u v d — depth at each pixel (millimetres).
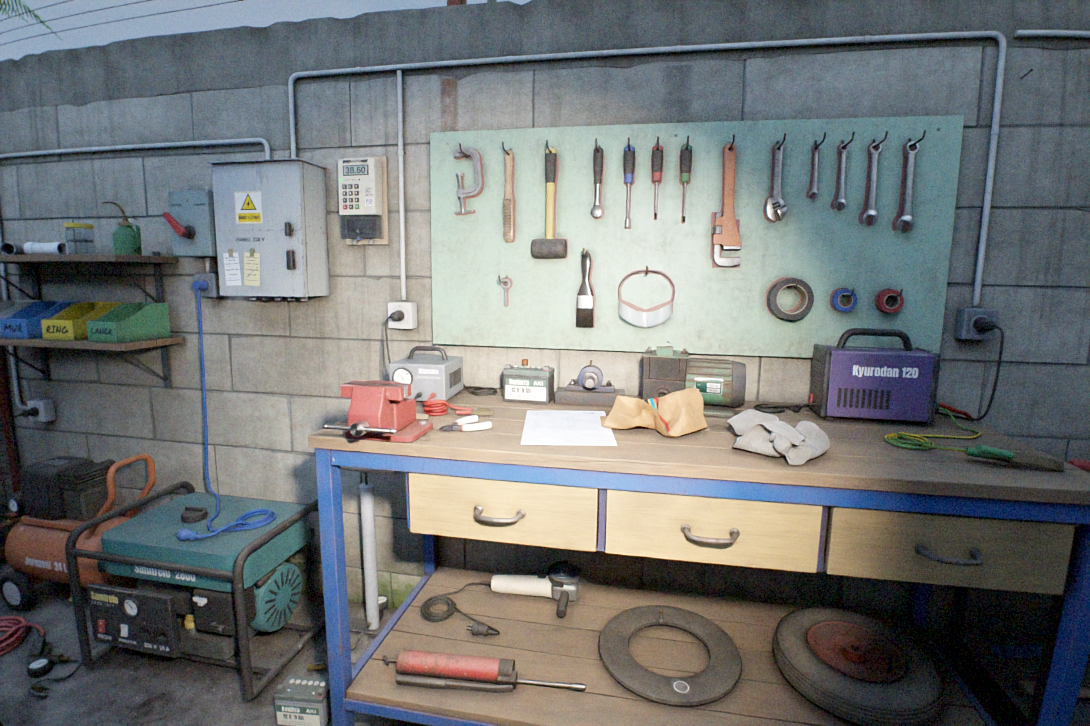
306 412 1876
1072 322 1407
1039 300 1415
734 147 1447
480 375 1737
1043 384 1440
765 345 1527
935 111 1401
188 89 1796
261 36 1718
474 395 1616
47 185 1955
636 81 1530
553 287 1617
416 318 1742
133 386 2004
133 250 1753
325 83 1703
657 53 1508
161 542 1514
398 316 1674
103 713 1410
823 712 1224
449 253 1663
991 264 1426
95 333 1727
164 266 1905
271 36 1712
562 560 1770
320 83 1706
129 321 1742
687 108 1514
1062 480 956
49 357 2061
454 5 1596
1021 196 1391
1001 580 966
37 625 1712
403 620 1546
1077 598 949
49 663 1551
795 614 1459
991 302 1438
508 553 1803
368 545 1739
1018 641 1458
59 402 2083
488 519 1091
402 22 1629
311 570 1963
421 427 1212
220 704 1463
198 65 1775
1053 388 1437
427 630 1504
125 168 1881
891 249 1433
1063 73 1335
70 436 2094
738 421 1158
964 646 1568
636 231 1551
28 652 1621
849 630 1419
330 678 1270
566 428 1268
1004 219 1406
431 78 1637
